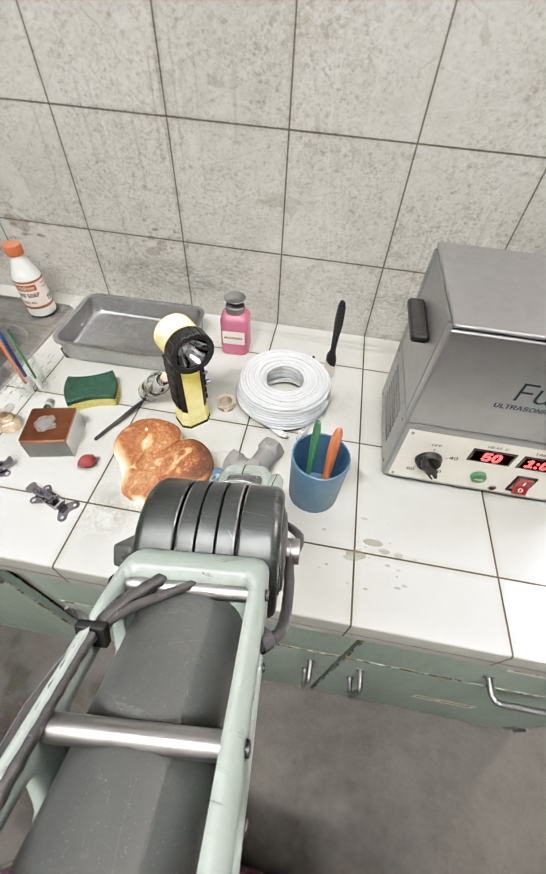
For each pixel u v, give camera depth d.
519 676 0.574
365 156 0.621
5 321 0.841
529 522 0.597
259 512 0.211
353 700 1.140
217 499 0.217
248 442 0.668
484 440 0.524
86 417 0.685
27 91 0.631
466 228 0.676
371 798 1.008
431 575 0.537
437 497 0.617
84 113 0.641
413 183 0.638
